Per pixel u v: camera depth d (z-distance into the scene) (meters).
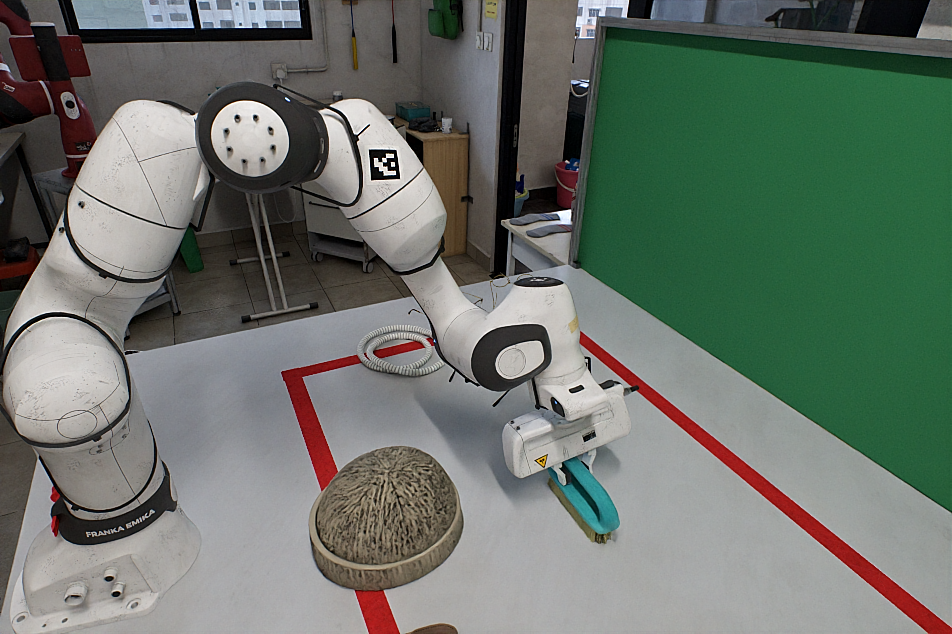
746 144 1.080
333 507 0.744
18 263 2.856
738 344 1.194
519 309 0.744
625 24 1.272
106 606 0.720
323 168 0.583
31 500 0.878
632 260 1.440
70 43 2.395
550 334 0.756
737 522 0.864
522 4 2.829
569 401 0.751
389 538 0.723
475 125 3.337
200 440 1.000
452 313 0.819
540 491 0.911
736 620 0.728
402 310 1.416
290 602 0.739
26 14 2.448
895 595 0.762
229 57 3.383
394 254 0.663
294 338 1.295
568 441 0.832
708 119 1.146
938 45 0.765
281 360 1.218
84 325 0.606
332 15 3.517
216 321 2.977
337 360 1.221
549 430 0.805
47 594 0.693
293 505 0.878
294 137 0.536
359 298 3.223
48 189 2.523
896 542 0.837
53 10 2.949
